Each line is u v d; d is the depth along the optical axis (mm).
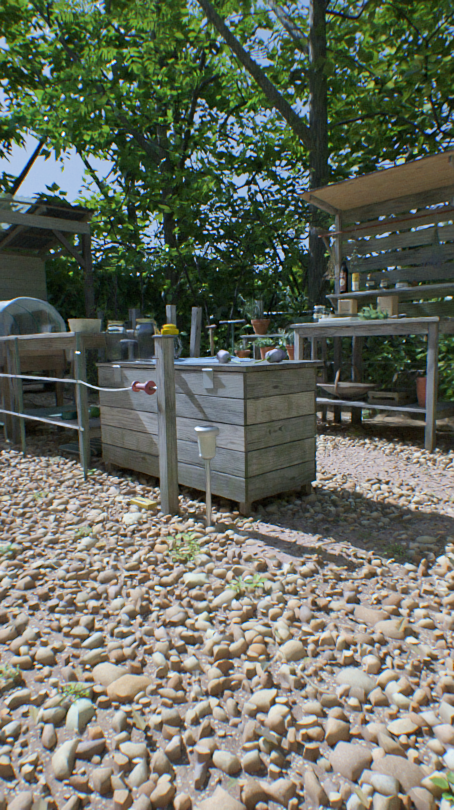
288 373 2109
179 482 2298
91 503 2243
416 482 2448
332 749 878
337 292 4076
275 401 2068
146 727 940
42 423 4518
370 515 1970
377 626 1243
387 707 978
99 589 1437
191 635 1199
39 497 2310
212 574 1557
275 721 920
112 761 865
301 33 5759
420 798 764
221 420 2048
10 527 1941
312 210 5736
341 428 3983
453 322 3205
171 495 2075
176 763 858
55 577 1560
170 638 1193
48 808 779
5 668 1083
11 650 1182
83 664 1119
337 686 1041
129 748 865
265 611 1314
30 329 7554
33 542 1828
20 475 2746
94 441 3410
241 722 943
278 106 5543
